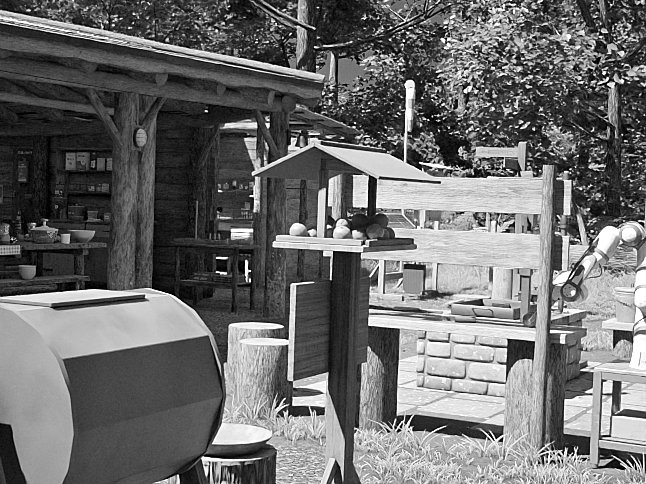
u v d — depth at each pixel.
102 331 2.409
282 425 6.179
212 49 36.629
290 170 4.085
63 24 12.103
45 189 14.531
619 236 5.414
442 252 5.726
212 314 11.867
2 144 15.056
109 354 2.355
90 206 14.338
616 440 5.371
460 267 18.915
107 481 2.371
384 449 5.533
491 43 19.031
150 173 12.224
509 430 5.675
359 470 5.210
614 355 9.591
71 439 2.200
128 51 8.781
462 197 5.670
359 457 5.470
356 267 4.109
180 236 13.736
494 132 21.986
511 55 19.206
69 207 14.219
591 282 17.908
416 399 7.127
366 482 4.938
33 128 14.516
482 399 7.215
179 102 13.254
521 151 12.950
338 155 3.817
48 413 2.226
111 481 2.384
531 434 5.473
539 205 5.485
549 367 5.579
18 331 2.258
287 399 6.439
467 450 5.622
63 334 2.306
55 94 13.730
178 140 13.725
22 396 2.257
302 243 3.942
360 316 4.347
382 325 5.902
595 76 18.818
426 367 7.558
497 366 7.321
